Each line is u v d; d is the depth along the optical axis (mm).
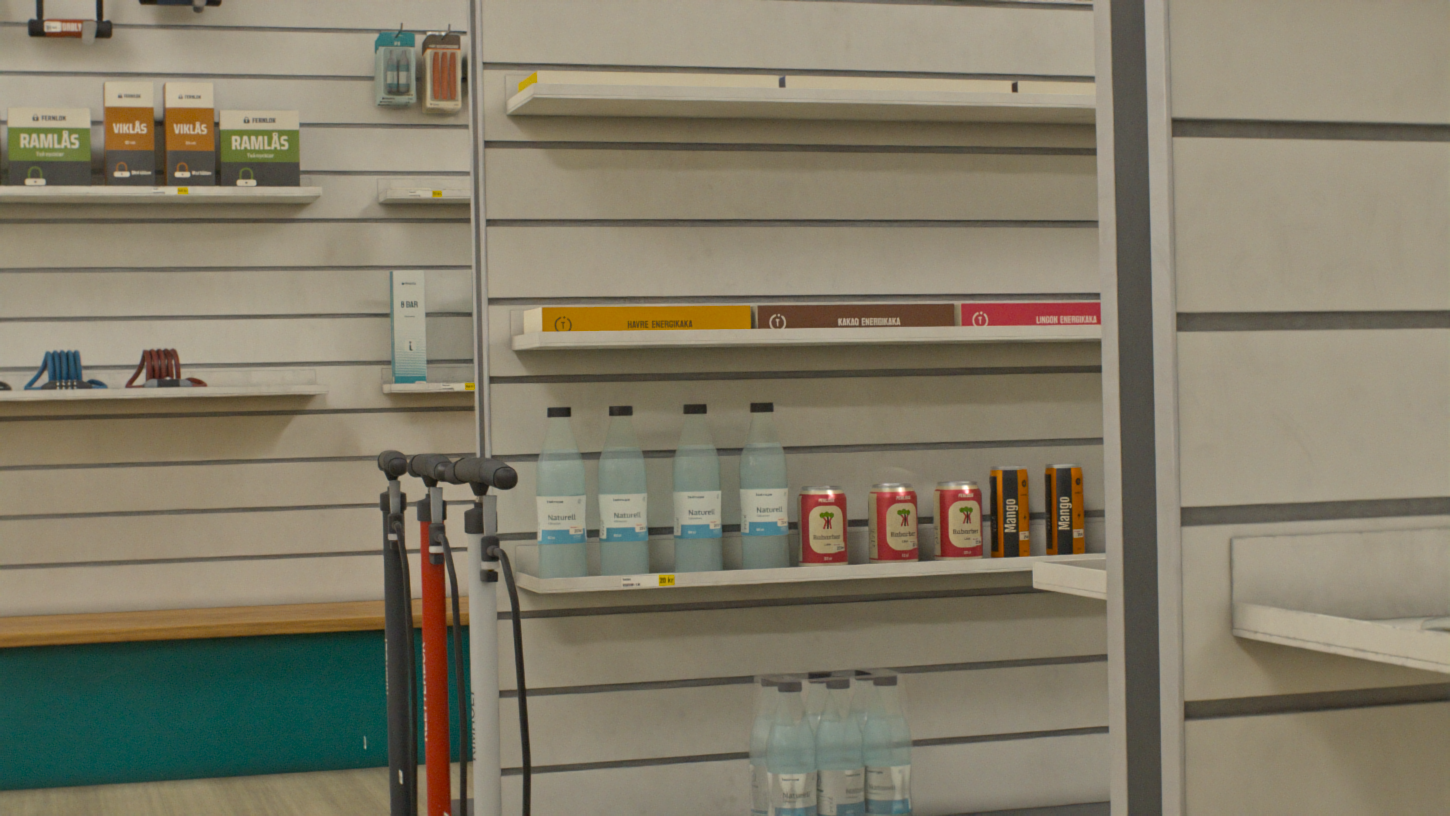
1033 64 3187
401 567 3281
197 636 4306
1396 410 1231
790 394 3082
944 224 3158
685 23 3039
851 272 3108
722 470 3054
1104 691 3219
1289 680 1212
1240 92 1203
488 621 2642
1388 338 1230
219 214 4692
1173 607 1192
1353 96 1223
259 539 4716
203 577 4683
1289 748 1212
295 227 4738
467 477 2651
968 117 3103
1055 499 3101
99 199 4539
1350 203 1223
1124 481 1245
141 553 4647
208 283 4686
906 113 3045
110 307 4629
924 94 2956
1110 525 1260
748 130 3065
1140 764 1234
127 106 4523
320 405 4753
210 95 4574
